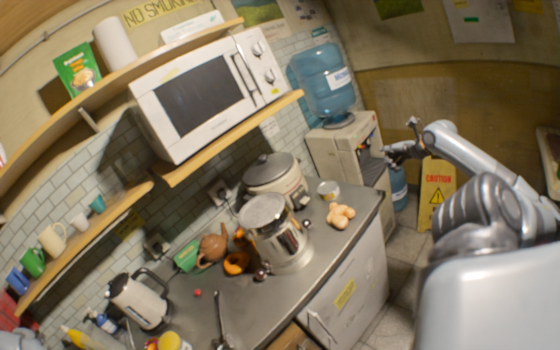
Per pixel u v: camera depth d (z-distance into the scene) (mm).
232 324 585
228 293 696
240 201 1087
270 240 610
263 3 988
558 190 374
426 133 445
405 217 1603
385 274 1002
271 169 854
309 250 683
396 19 1016
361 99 1611
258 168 899
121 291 572
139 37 692
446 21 796
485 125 970
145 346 552
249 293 665
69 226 636
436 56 987
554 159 455
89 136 656
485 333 69
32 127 496
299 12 1138
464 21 640
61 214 613
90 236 518
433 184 1246
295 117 1235
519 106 708
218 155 999
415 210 1602
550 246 72
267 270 687
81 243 500
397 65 1227
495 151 988
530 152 758
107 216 550
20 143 469
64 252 498
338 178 1264
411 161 1610
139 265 833
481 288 92
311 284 604
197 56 531
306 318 643
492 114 893
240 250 856
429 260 181
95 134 670
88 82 498
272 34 1058
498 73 728
